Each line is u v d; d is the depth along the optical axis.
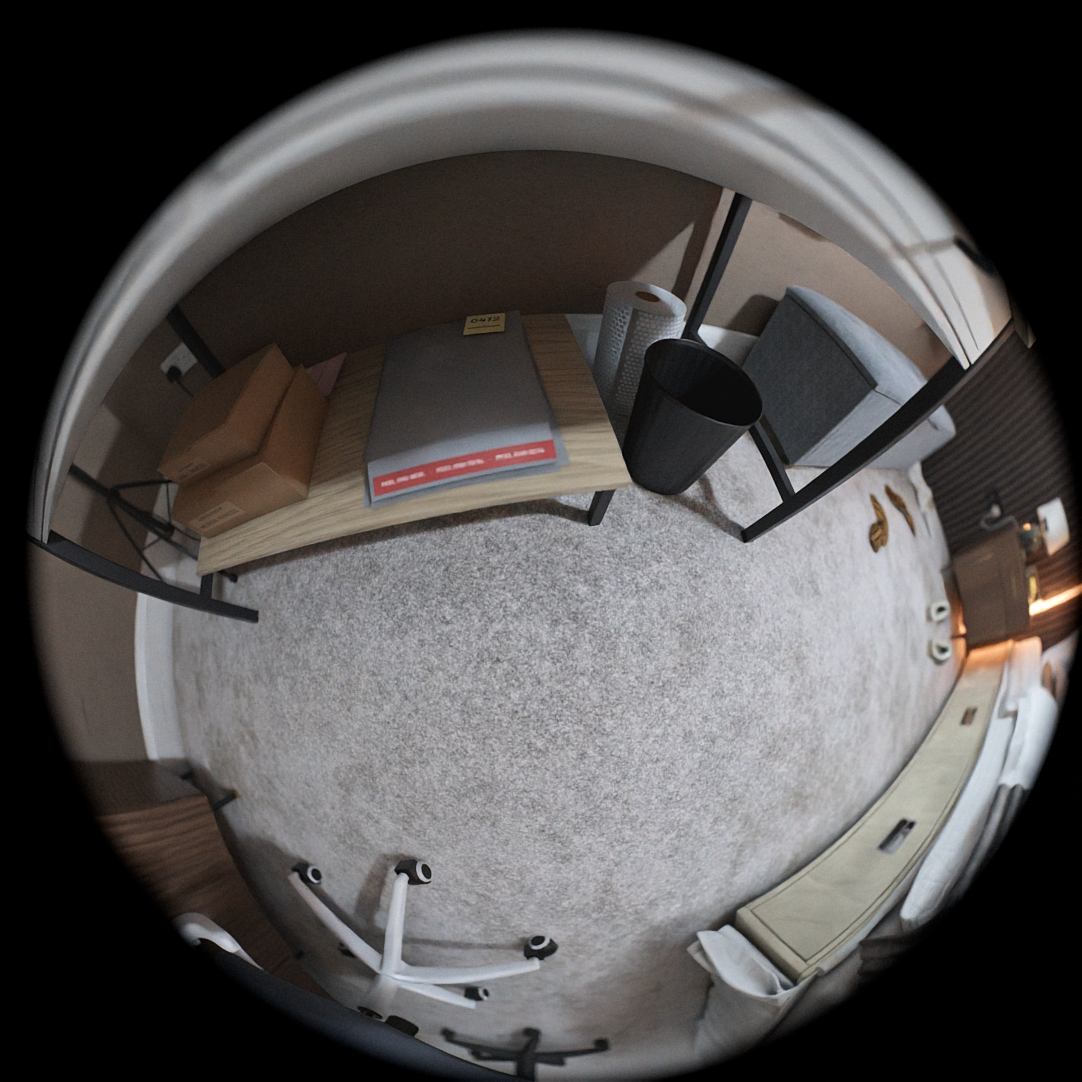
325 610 0.537
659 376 0.531
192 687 0.418
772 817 0.427
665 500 0.646
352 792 0.423
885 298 0.323
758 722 0.506
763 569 0.609
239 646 0.486
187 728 0.368
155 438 0.338
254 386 0.248
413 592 0.561
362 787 0.431
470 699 0.508
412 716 0.490
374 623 0.538
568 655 0.541
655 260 0.458
